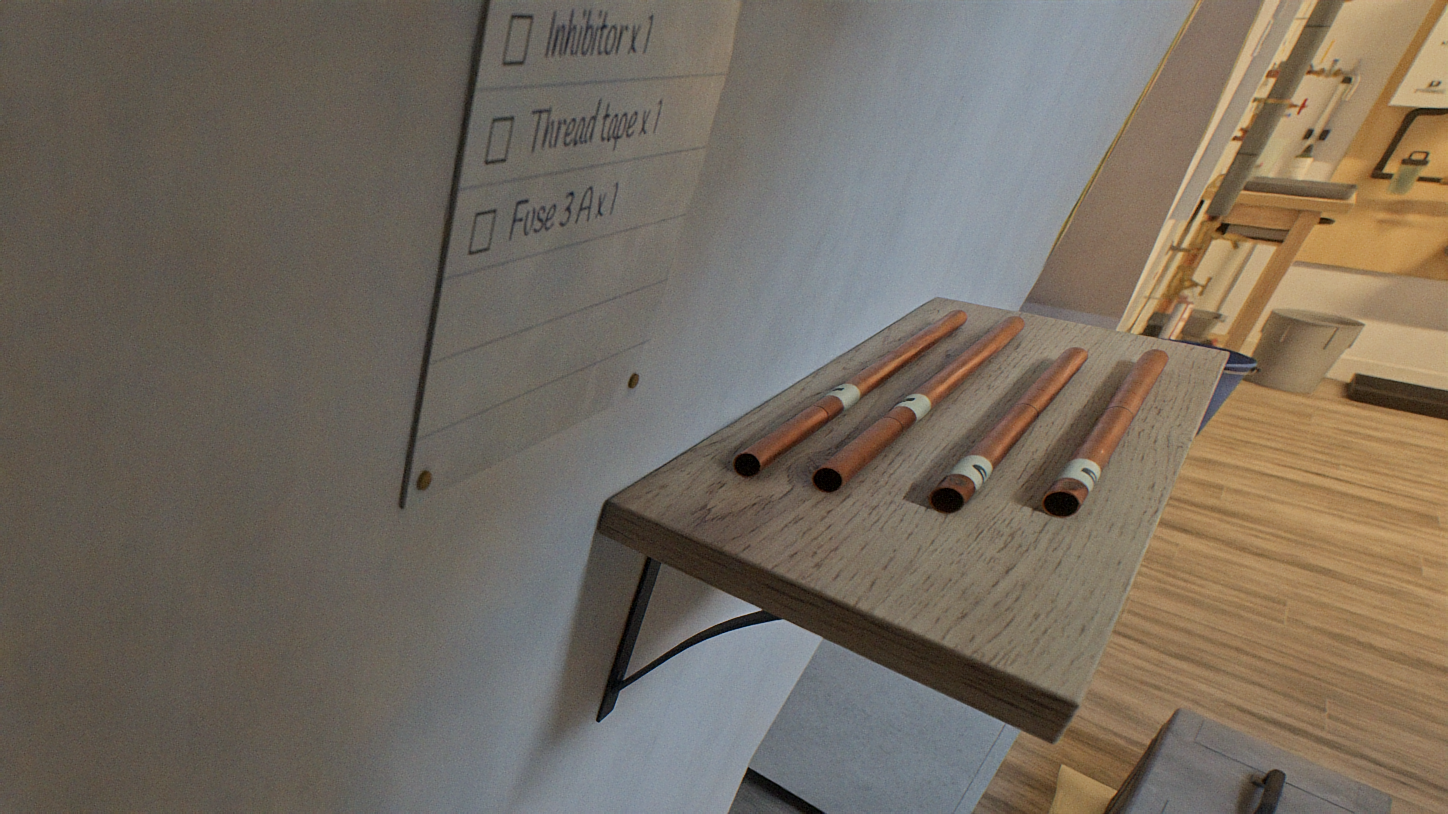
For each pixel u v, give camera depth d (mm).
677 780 910
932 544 442
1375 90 3338
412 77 260
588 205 349
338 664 360
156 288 226
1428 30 3210
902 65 543
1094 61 949
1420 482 2754
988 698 362
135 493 248
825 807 1515
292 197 246
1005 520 464
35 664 247
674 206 400
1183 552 2377
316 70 234
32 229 197
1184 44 2168
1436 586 2238
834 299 635
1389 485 2735
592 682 594
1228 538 2444
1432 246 3304
